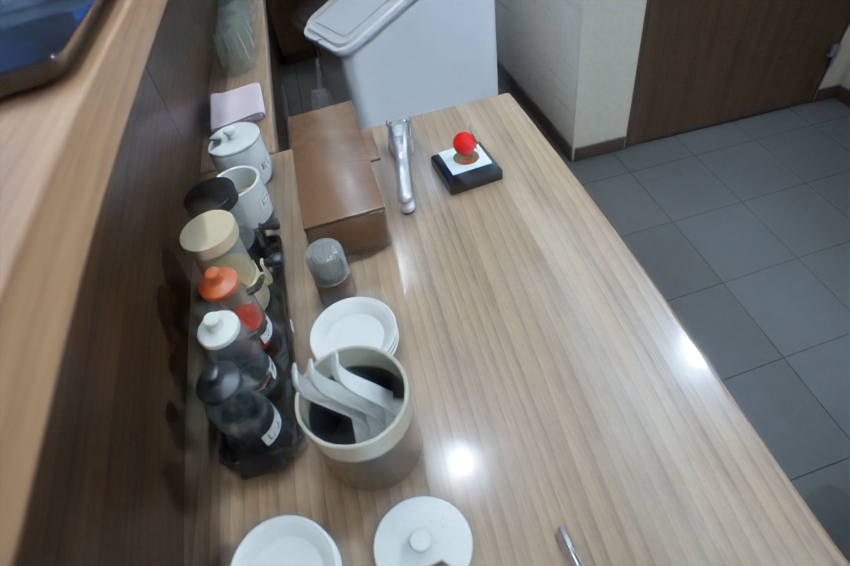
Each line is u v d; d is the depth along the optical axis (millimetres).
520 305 566
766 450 425
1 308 141
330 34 1786
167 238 614
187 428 520
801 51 1915
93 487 342
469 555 400
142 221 552
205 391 420
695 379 479
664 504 411
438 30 1731
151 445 441
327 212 610
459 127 800
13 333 143
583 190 671
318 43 1648
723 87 1958
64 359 352
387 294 601
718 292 1557
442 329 559
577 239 616
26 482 132
